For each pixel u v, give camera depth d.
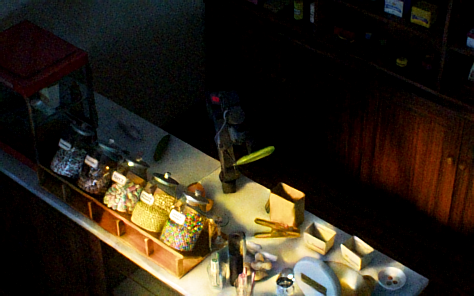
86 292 4.304
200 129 5.838
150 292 3.969
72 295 4.427
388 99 4.769
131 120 4.470
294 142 5.425
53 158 4.046
